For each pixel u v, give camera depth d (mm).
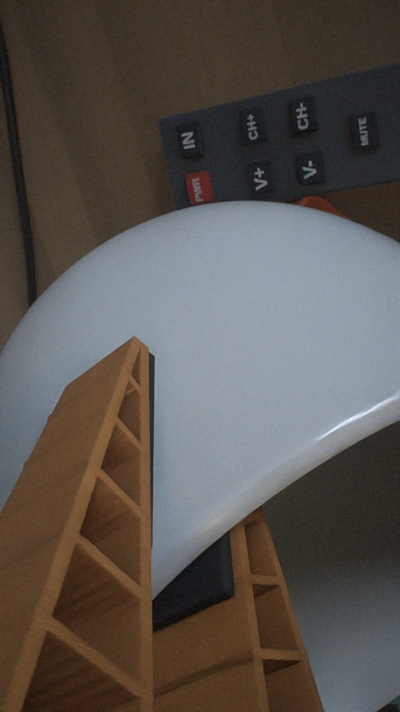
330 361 93
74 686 59
